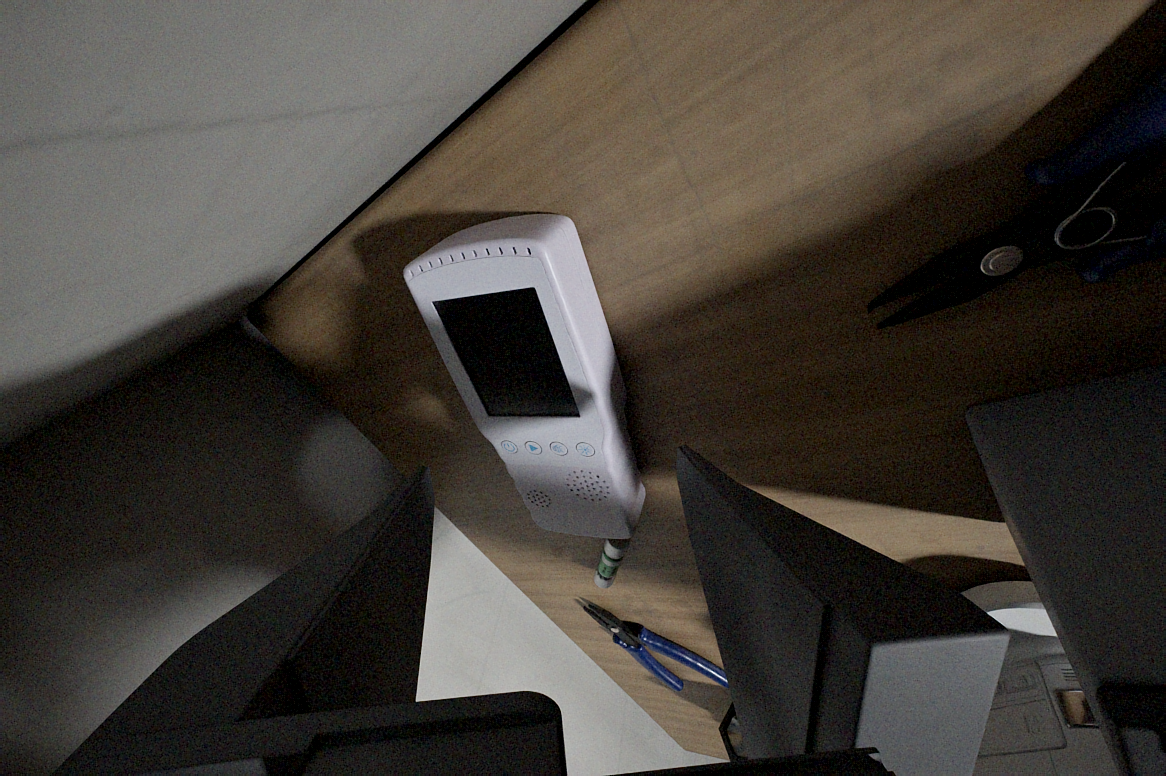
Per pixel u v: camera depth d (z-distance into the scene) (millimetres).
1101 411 122
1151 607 90
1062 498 112
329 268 200
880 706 65
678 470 136
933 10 96
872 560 78
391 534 102
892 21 98
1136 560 96
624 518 204
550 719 56
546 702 57
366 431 280
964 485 167
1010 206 112
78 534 202
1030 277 120
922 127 108
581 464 188
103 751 54
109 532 210
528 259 134
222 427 253
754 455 191
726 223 135
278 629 71
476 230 151
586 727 435
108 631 203
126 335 138
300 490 278
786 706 84
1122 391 122
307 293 215
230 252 124
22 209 53
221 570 239
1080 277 114
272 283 224
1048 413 129
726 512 102
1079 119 99
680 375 176
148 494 223
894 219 121
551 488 207
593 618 335
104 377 179
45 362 114
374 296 202
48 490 199
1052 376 134
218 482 246
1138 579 94
